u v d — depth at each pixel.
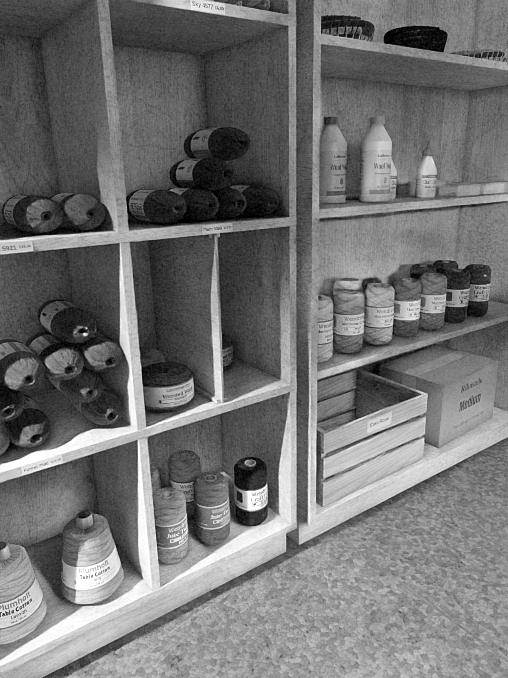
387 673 1.003
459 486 1.579
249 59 1.065
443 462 1.654
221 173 0.961
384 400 1.601
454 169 1.768
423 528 1.400
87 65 0.842
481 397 1.698
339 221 1.528
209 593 1.203
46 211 0.819
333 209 1.129
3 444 0.859
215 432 1.440
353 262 1.596
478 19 1.659
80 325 0.896
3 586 0.922
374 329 1.358
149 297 1.242
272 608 1.158
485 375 1.684
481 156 1.732
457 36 1.637
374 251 1.637
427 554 1.307
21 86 0.998
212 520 1.165
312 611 1.147
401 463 1.484
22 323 1.093
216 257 0.984
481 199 1.417
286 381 1.165
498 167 1.694
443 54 1.215
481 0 1.641
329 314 1.230
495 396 1.851
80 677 1.010
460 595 1.180
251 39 1.049
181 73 1.168
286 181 1.042
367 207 1.185
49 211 0.821
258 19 0.922
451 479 1.615
